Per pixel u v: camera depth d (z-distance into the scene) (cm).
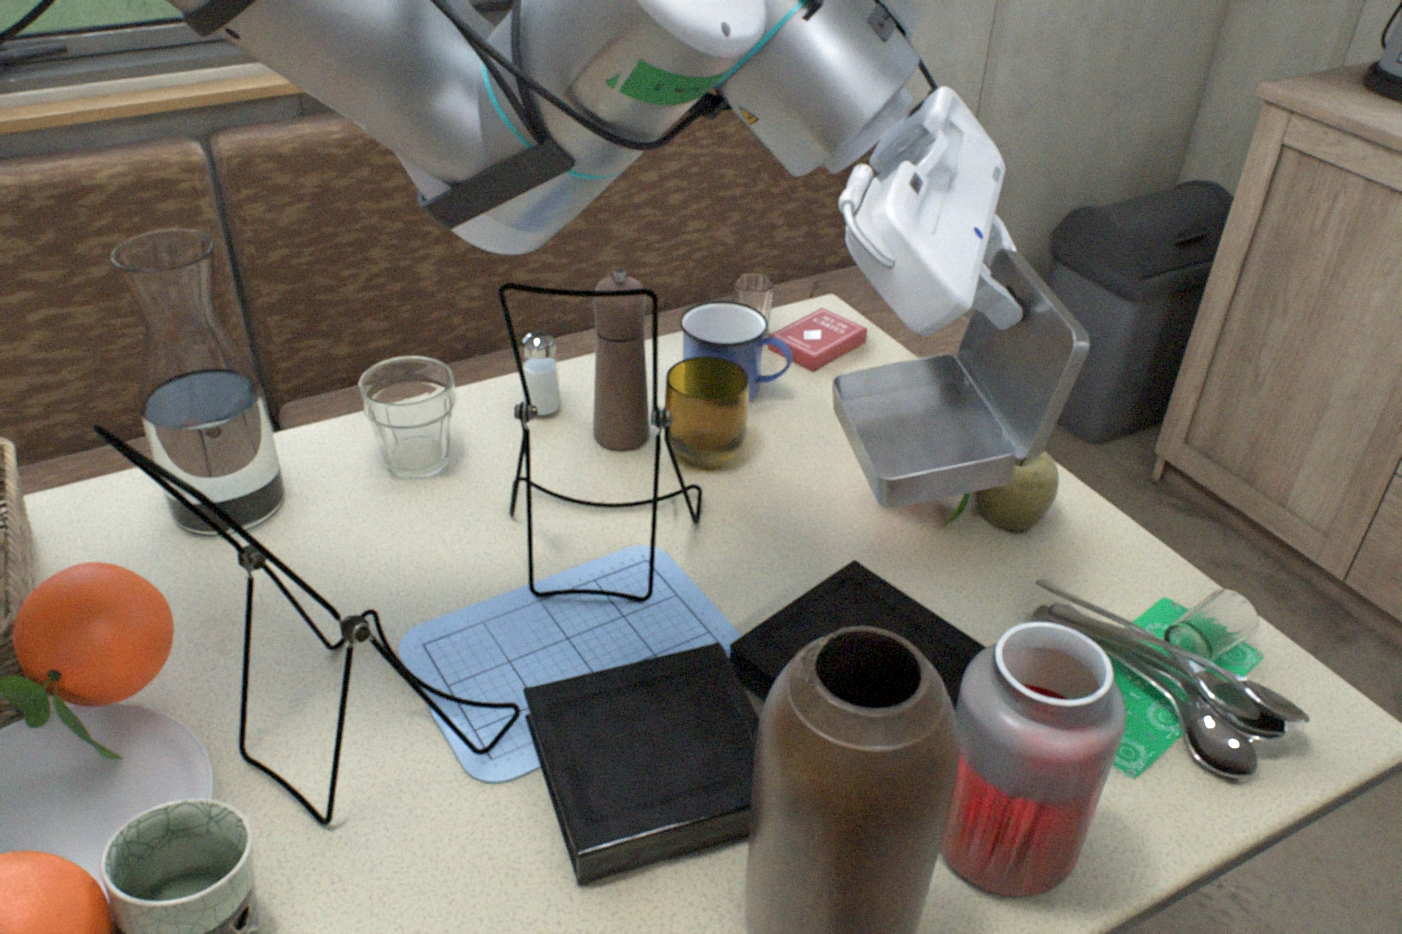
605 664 90.5
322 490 107.6
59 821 77.4
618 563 100.1
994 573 100.7
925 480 67.9
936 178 69.1
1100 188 249.2
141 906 63.5
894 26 66.4
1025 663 75.5
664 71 56.5
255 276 161.5
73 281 150.1
